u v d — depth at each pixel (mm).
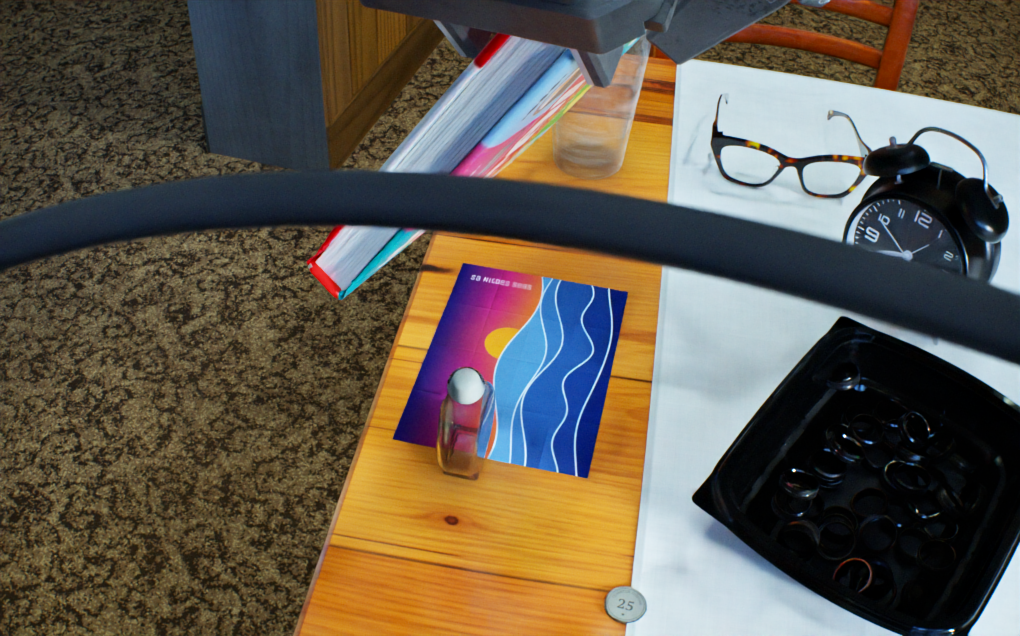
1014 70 2663
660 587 562
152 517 1464
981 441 621
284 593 1383
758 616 548
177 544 1431
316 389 1673
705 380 684
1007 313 72
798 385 614
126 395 1642
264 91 2013
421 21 2395
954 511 577
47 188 2067
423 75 2439
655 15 311
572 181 848
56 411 1607
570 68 376
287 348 1741
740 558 578
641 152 885
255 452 1569
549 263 769
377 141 2219
